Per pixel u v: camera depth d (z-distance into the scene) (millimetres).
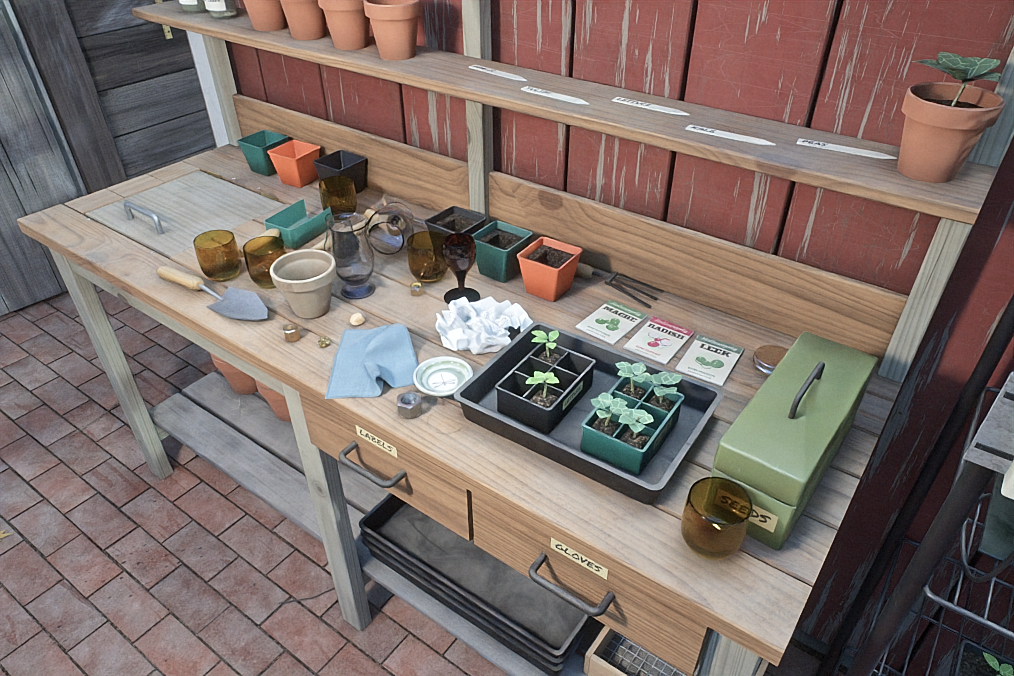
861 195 899
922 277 1059
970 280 1083
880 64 1012
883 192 882
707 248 1277
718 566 882
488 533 1078
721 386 1158
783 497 849
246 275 1435
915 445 1274
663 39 1182
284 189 1759
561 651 1344
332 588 1826
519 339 1179
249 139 1821
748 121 1069
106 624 1751
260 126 1902
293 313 1327
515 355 1180
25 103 2564
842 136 1020
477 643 1484
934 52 967
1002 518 884
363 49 1389
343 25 1352
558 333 1134
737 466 871
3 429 2303
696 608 846
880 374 1176
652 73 1223
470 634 1501
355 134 1690
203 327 1301
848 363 995
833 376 972
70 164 2840
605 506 959
